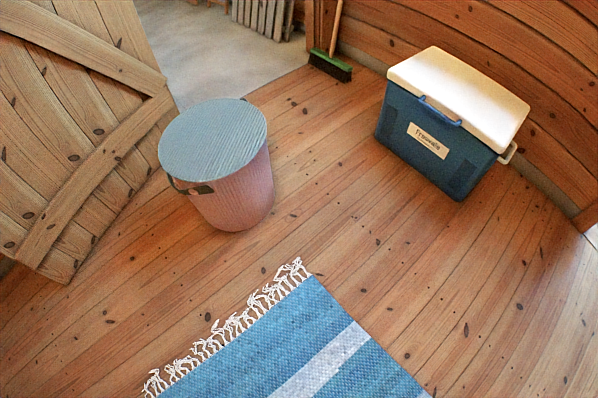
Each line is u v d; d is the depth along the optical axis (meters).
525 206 0.948
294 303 0.796
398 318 0.766
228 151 0.683
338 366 0.696
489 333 0.715
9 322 0.693
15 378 0.561
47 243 0.667
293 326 0.760
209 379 0.675
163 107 0.943
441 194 0.988
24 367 0.605
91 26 0.557
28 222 0.596
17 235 0.563
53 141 0.607
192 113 0.764
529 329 0.700
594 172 0.711
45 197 0.637
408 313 0.772
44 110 0.542
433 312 0.768
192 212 0.972
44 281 0.811
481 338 0.710
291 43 1.568
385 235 0.910
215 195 0.709
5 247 0.523
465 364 0.674
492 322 0.732
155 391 0.646
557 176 0.878
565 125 0.744
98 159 0.770
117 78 0.711
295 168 1.063
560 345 0.646
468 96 0.776
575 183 0.813
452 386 0.643
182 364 0.702
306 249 0.893
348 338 0.737
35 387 0.572
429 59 0.885
